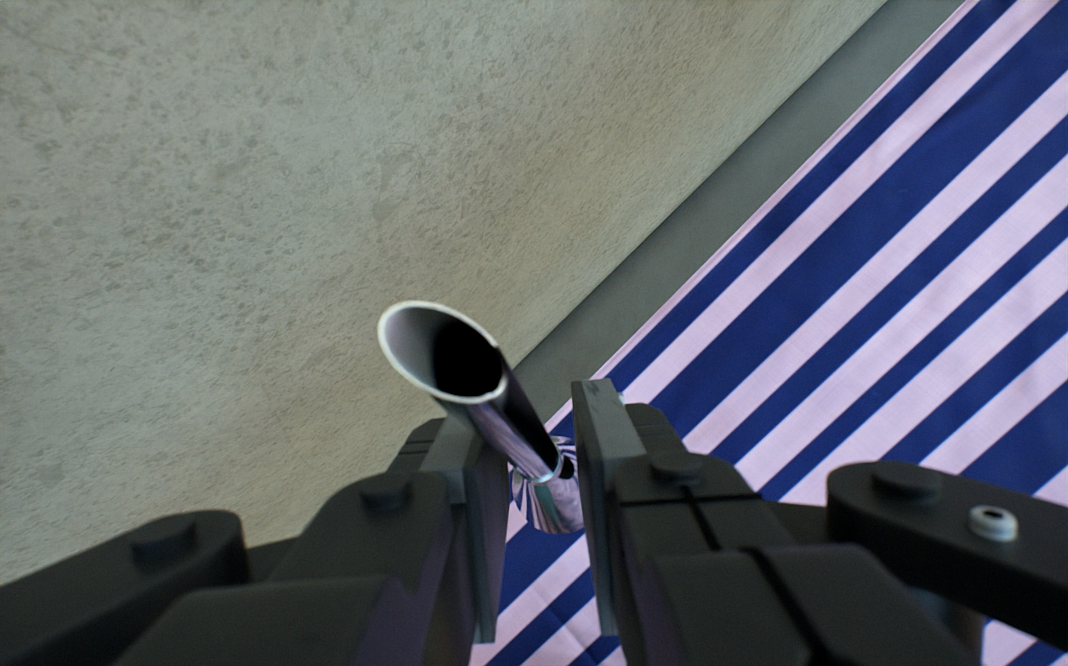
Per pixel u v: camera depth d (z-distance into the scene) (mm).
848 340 305
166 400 442
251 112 304
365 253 481
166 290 357
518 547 345
